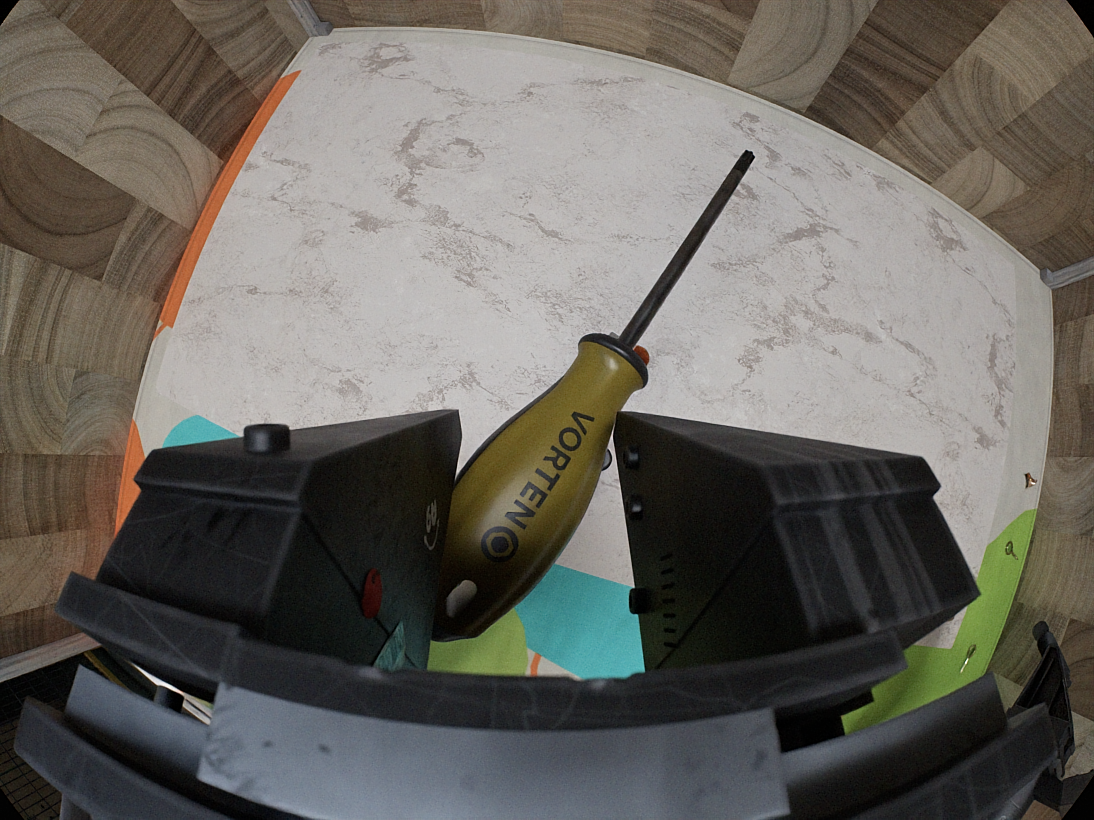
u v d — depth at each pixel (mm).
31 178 205
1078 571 269
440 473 106
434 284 439
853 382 410
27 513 284
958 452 395
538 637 407
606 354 132
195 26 302
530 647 406
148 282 421
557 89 454
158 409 448
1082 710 171
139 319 424
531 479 117
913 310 412
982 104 259
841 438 407
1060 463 351
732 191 160
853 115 394
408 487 79
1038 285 403
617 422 131
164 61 293
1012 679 308
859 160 431
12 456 260
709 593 55
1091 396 308
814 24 300
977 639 370
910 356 409
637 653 401
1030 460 385
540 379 426
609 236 435
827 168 431
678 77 450
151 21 243
